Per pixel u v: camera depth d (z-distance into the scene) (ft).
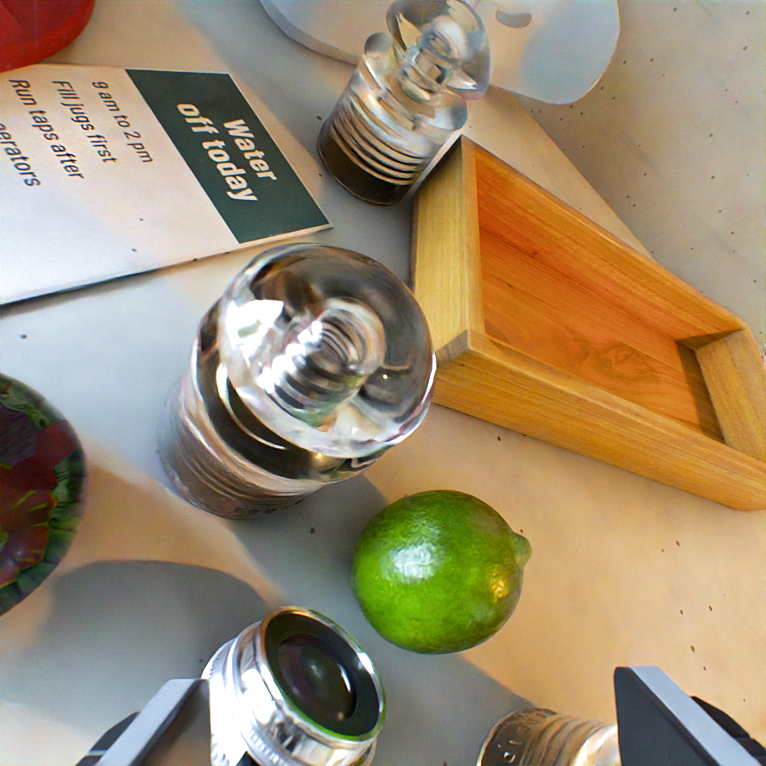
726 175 1.471
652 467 0.976
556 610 0.761
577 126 1.608
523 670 0.683
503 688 0.655
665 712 0.245
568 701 0.701
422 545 0.498
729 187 1.483
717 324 1.288
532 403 0.772
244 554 0.553
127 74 0.752
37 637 0.433
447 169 0.906
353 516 0.645
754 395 1.222
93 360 0.556
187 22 0.890
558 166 1.532
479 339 0.669
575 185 1.539
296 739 0.371
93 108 0.692
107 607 0.468
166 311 0.629
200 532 0.539
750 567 1.120
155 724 0.253
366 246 0.888
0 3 0.621
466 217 0.787
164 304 0.631
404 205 1.005
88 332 0.566
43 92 0.660
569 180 1.531
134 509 0.515
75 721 0.423
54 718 0.417
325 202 0.880
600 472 0.972
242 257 0.730
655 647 0.843
